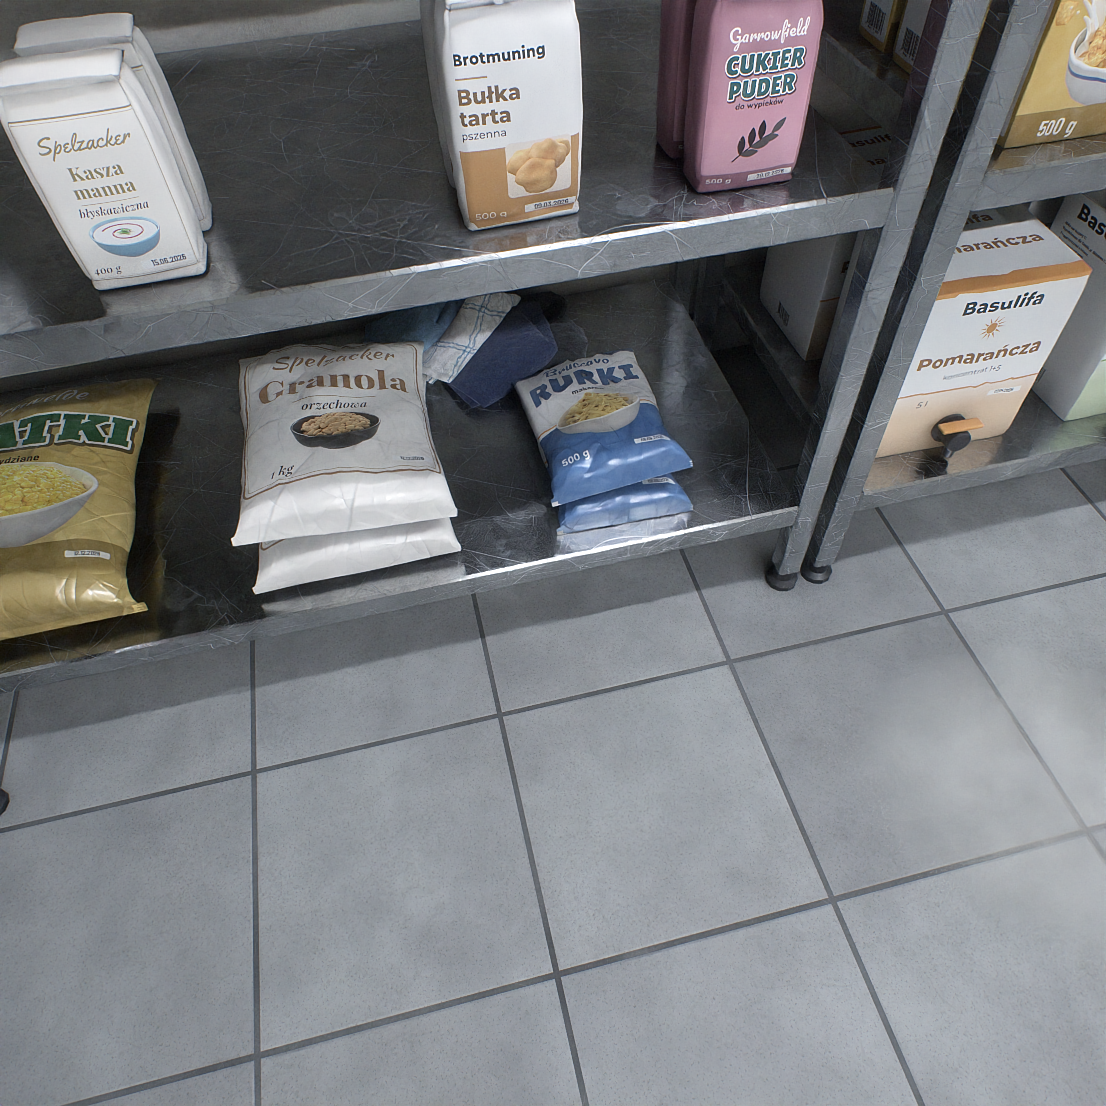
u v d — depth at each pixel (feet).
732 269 4.214
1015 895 2.823
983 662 3.386
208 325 2.029
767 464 3.356
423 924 2.834
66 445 3.192
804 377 3.678
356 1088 2.545
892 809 3.022
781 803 3.051
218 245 2.141
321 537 2.943
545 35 1.812
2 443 3.206
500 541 3.156
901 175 2.171
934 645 3.444
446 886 2.910
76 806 3.143
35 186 1.813
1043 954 2.707
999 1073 2.508
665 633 3.528
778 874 2.894
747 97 2.015
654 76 2.677
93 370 3.888
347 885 2.925
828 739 3.201
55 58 1.714
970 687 3.317
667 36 2.117
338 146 2.456
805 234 2.236
